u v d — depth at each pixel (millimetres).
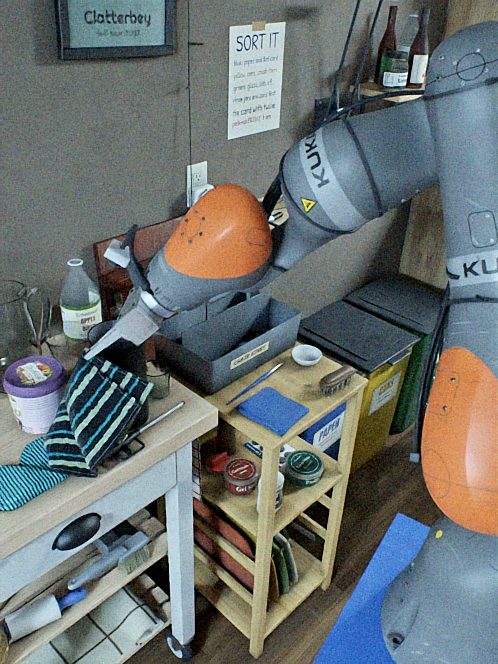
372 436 2330
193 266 875
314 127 1960
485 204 661
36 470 1082
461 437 664
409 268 2764
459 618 794
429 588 828
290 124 1879
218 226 842
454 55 638
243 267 874
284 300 2237
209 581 1854
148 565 1450
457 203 683
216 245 848
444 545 813
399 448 2482
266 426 1352
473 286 691
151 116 1503
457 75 633
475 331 684
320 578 1877
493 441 649
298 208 790
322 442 2011
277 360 1566
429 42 2244
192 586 1546
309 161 770
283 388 1470
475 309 689
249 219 840
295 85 1825
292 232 895
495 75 617
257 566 1540
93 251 1540
